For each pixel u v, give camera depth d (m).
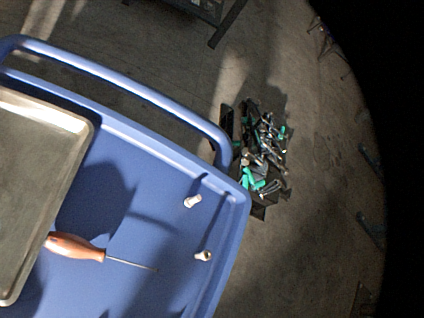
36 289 0.374
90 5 1.385
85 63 0.388
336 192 1.240
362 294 1.121
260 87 1.323
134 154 0.397
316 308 1.149
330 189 1.242
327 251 1.192
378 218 1.215
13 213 0.383
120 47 1.340
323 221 1.216
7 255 0.376
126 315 0.369
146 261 0.378
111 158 0.396
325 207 1.227
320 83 1.354
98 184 0.391
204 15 1.187
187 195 0.389
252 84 1.324
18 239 0.378
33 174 0.389
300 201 1.232
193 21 1.382
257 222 1.218
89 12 1.376
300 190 1.240
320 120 1.307
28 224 0.381
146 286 0.374
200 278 0.374
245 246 1.203
